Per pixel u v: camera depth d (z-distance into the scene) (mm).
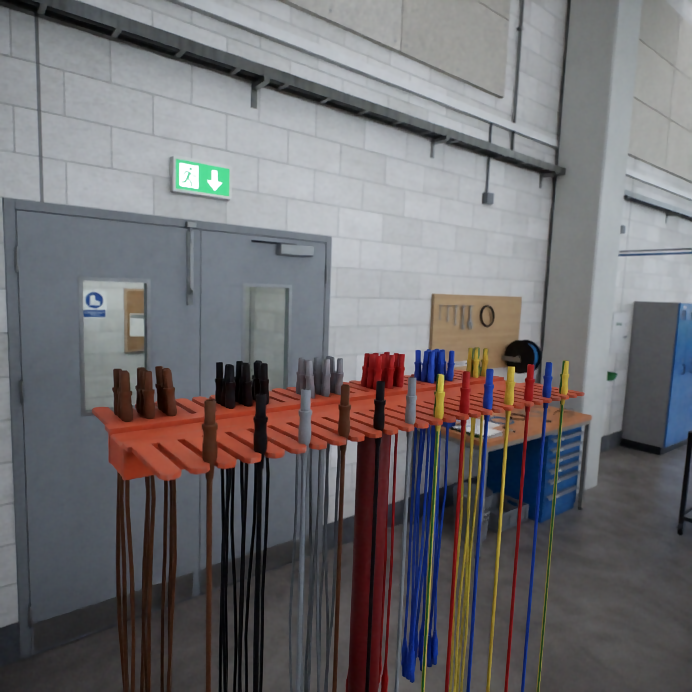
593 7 4409
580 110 4536
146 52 2476
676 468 5571
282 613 2843
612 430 6199
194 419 463
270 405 523
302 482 402
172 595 492
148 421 445
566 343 4726
